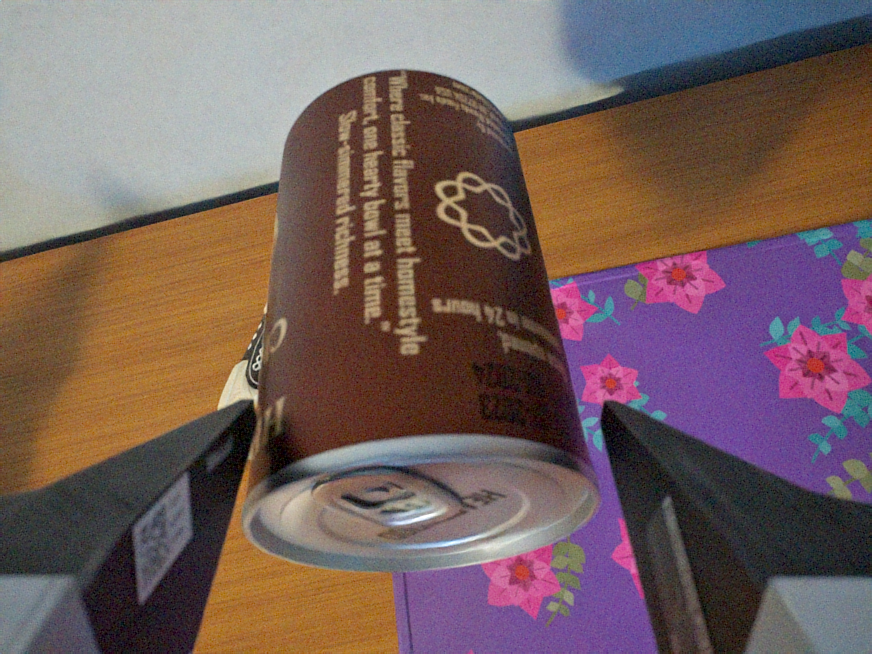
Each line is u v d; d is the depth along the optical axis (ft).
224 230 1.325
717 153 1.215
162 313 1.261
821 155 1.178
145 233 1.355
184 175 1.392
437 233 0.437
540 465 0.360
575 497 0.439
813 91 1.240
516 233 0.482
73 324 1.284
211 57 1.138
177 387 1.184
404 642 0.935
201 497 0.313
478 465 0.371
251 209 1.337
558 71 1.319
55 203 1.396
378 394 0.363
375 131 0.502
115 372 1.220
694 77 1.409
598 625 0.904
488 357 0.385
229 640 0.981
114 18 1.039
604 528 0.957
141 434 1.155
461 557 0.537
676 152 1.231
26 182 1.325
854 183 1.143
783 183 1.165
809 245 1.098
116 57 1.103
